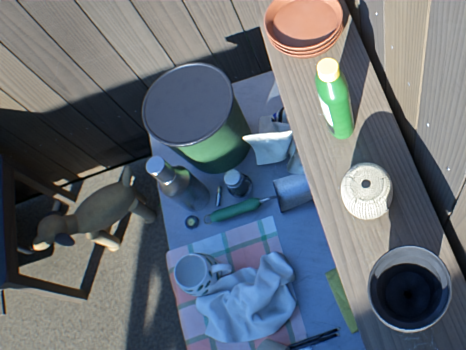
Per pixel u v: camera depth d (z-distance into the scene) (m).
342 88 0.647
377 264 0.549
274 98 1.242
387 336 0.633
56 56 1.354
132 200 1.777
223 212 1.069
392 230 0.700
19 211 1.917
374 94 0.802
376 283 0.555
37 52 1.304
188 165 1.147
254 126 1.203
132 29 1.409
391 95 0.868
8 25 1.173
